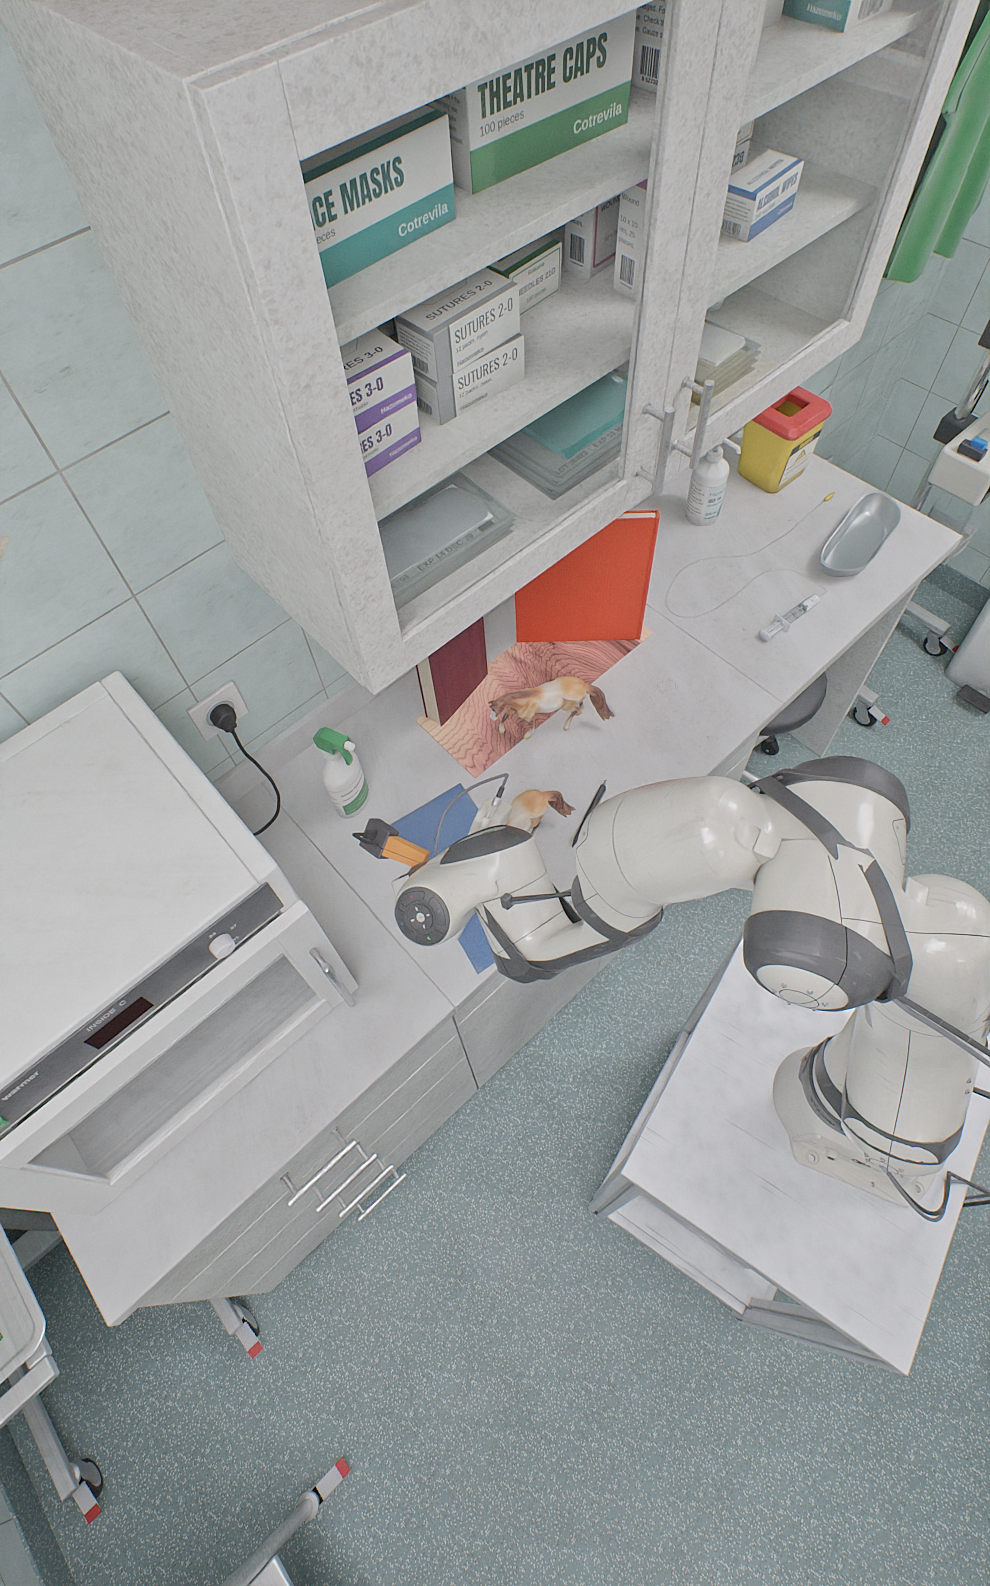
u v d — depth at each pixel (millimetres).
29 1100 859
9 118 686
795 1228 1071
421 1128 1763
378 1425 1695
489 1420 1689
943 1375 1685
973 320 2210
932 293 2224
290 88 517
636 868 719
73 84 613
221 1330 1798
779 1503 1597
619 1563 1566
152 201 630
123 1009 875
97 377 863
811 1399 1677
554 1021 2107
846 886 626
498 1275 1821
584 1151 1943
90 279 801
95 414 886
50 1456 1603
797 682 1534
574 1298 1790
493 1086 2032
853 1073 832
